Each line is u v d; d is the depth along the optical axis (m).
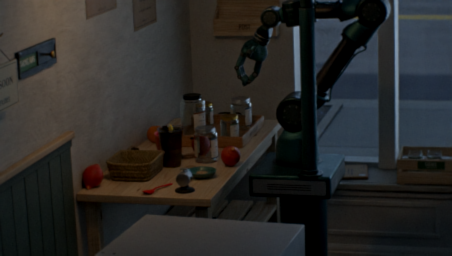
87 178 3.764
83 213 3.813
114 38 4.072
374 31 3.822
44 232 3.470
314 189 3.815
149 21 4.447
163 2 4.626
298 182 3.825
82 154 3.794
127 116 4.229
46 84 3.487
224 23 4.882
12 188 3.239
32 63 3.369
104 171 4.003
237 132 4.306
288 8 3.867
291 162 3.951
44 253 3.472
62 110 3.617
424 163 4.860
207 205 3.625
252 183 3.870
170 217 3.259
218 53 5.007
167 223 3.205
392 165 5.155
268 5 4.891
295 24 3.872
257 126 4.475
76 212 3.752
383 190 4.925
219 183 3.791
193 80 5.066
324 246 4.043
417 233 4.959
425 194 4.901
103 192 3.735
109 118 4.041
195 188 3.743
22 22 3.303
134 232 3.136
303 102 3.765
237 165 4.009
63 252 3.620
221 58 5.009
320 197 3.818
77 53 3.730
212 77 5.040
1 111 3.095
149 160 3.989
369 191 4.962
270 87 4.983
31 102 3.381
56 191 3.556
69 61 3.664
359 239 5.040
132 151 4.004
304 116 3.774
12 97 3.162
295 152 3.940
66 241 3.649
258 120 4.496
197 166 4.016
